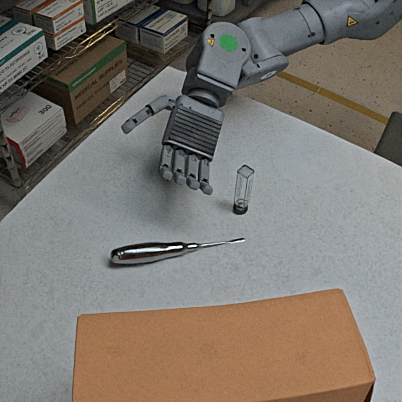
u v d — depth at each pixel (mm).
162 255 713
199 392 344
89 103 1702
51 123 1569
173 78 994
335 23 788
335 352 370
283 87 2094
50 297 684
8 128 1521
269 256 736
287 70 2174
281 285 705
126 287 699
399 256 737
